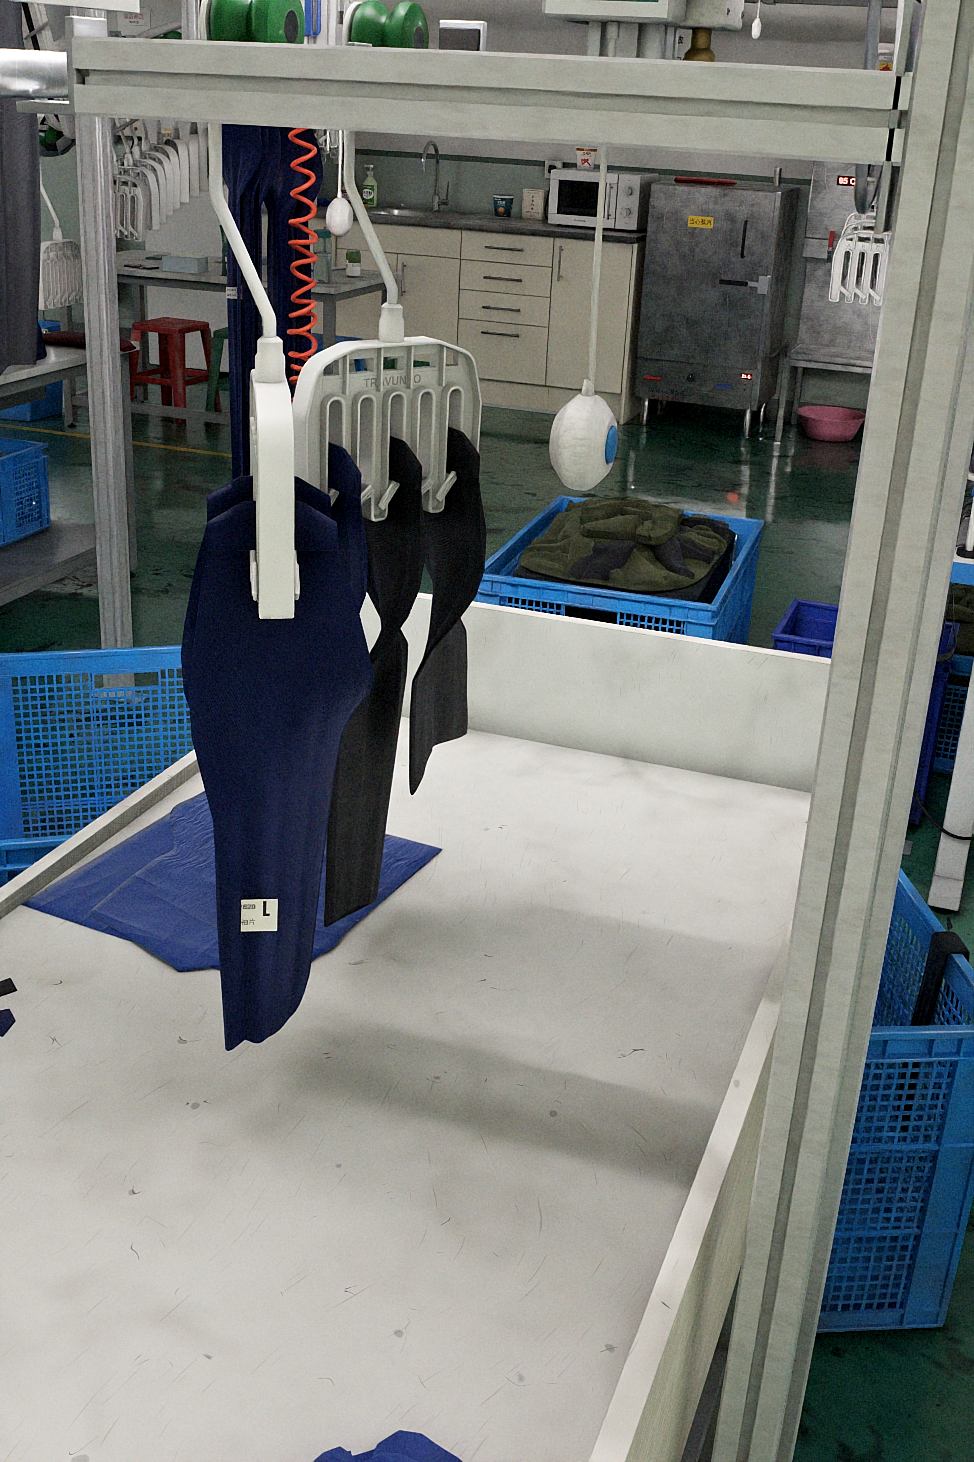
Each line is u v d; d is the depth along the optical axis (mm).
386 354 1369
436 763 2019
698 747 2021
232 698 1208
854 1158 1959
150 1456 987
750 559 4035
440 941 1603
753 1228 930
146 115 806
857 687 785
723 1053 1439
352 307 7947
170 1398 1032
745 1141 1094
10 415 7129
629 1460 801
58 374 4431
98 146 3494
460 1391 1051
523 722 2098
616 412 7731
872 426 735
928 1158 1971
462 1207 1225
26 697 4036
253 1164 1261
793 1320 945
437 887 1710
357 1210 1216
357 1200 1226
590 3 1135
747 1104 1071
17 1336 1076
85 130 3488
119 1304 1109
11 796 3022
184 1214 1201
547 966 1567
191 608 1261
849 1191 1980
